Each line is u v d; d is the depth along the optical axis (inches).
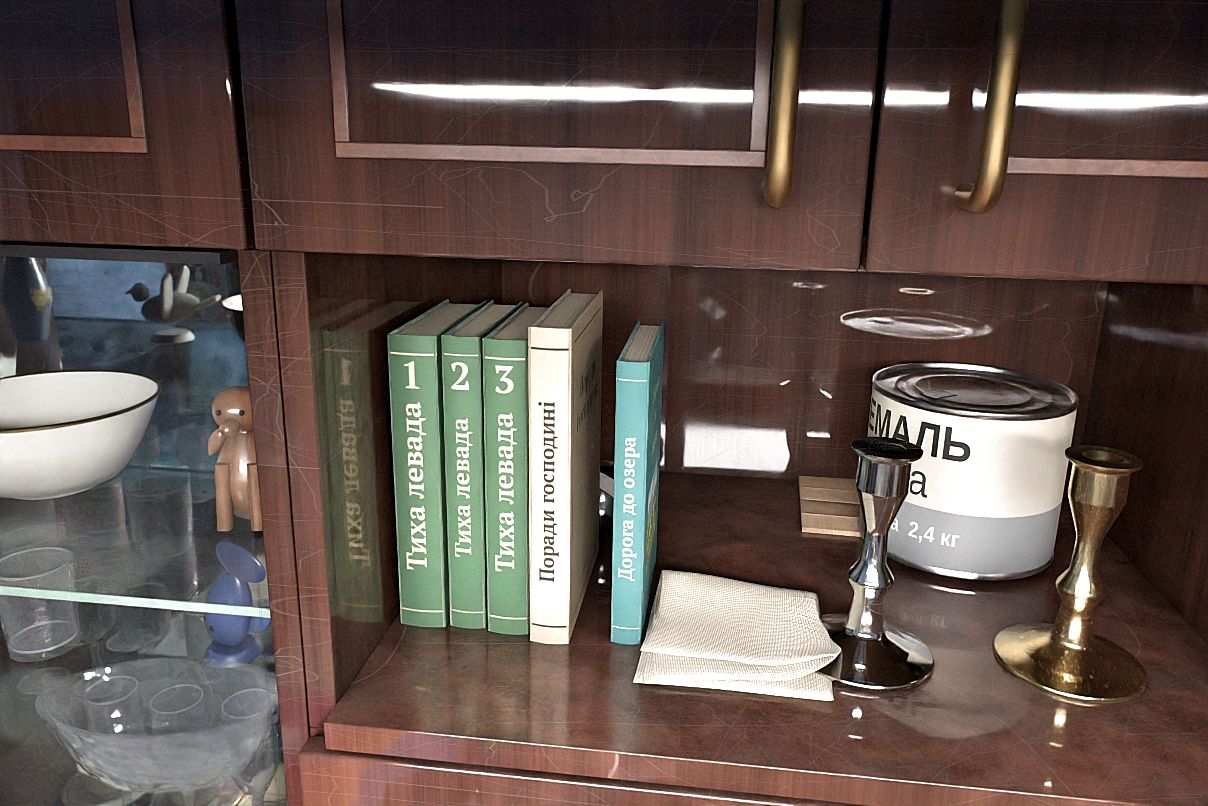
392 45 16.36
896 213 16.03
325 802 21.06
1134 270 15.78
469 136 16.62
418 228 17.20
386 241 17.34
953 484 26.82
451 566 24.18
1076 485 22.03
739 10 15.48
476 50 16.20
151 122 17.31
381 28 16.31
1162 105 15.04
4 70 17.41
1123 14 14.76
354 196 17.19
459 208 16.99
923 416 26.91
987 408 26.99
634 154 16.28
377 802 20.87
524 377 22.40
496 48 16.15
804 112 15.78
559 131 16.39
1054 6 14.86
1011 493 26.60
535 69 16.16
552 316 23.57
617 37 15.84
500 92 16.34
